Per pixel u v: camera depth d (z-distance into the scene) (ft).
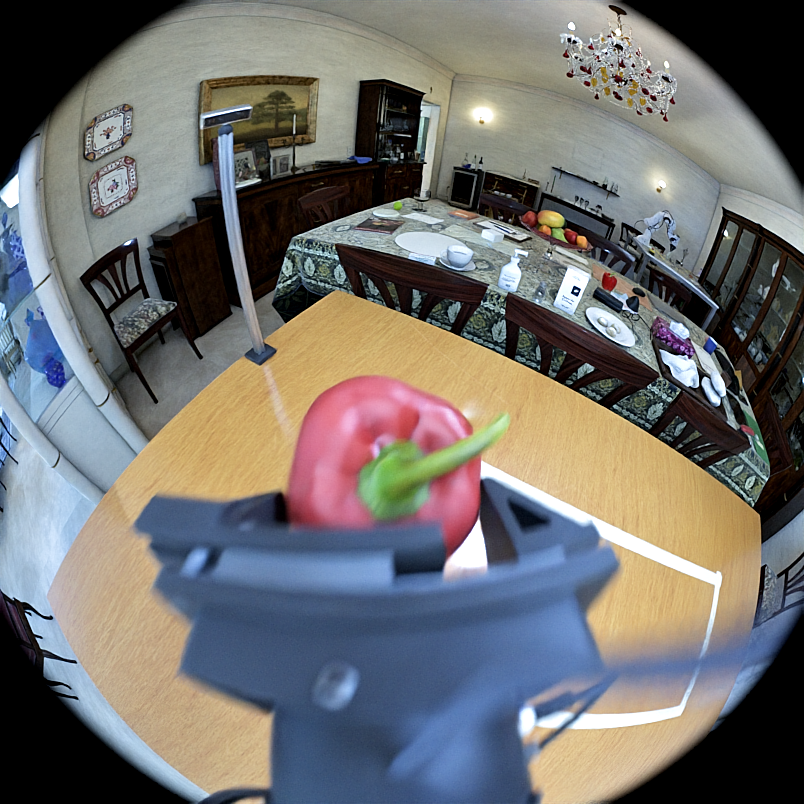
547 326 2.348
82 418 1.945
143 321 4.063
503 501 0.335
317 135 7.013
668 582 1.183
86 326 3.617
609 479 1.756
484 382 2.253
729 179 3.815
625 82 1.571
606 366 2.239
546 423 2.045
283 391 2.022
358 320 2.621
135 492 1.344
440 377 2.242
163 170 3.664
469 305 2.759
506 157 13.152
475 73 8.913
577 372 3.292
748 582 0.848
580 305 3.479
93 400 2.013
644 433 2.066
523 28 2.513
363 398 0.348
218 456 1.634
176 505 0.214
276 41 2.774
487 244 4.475
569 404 2.194
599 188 11.535
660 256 8.104
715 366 3.291
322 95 5.819
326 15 2.541
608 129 8.354
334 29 3.449
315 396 2.020
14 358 4.524
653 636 0.935
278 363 2.195
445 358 2.387
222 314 6.469
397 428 0.354
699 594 1.030
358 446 0.326
